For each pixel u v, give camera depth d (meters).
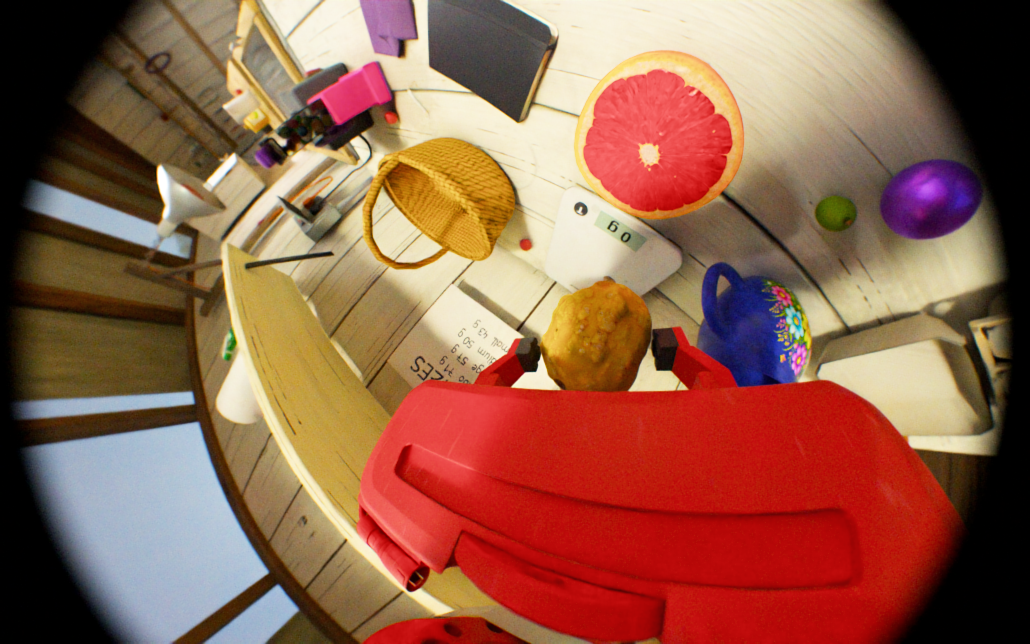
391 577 0.106
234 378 0.216
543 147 0.174
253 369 0.161
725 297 0.129
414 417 0.090
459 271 0.452
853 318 0.059
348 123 0.203
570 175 0.187
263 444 0.348
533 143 0.176
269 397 0.156
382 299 0.442
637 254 0.198
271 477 0.323
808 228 0.064
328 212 0.461
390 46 0.111
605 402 0.062
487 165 0.214
